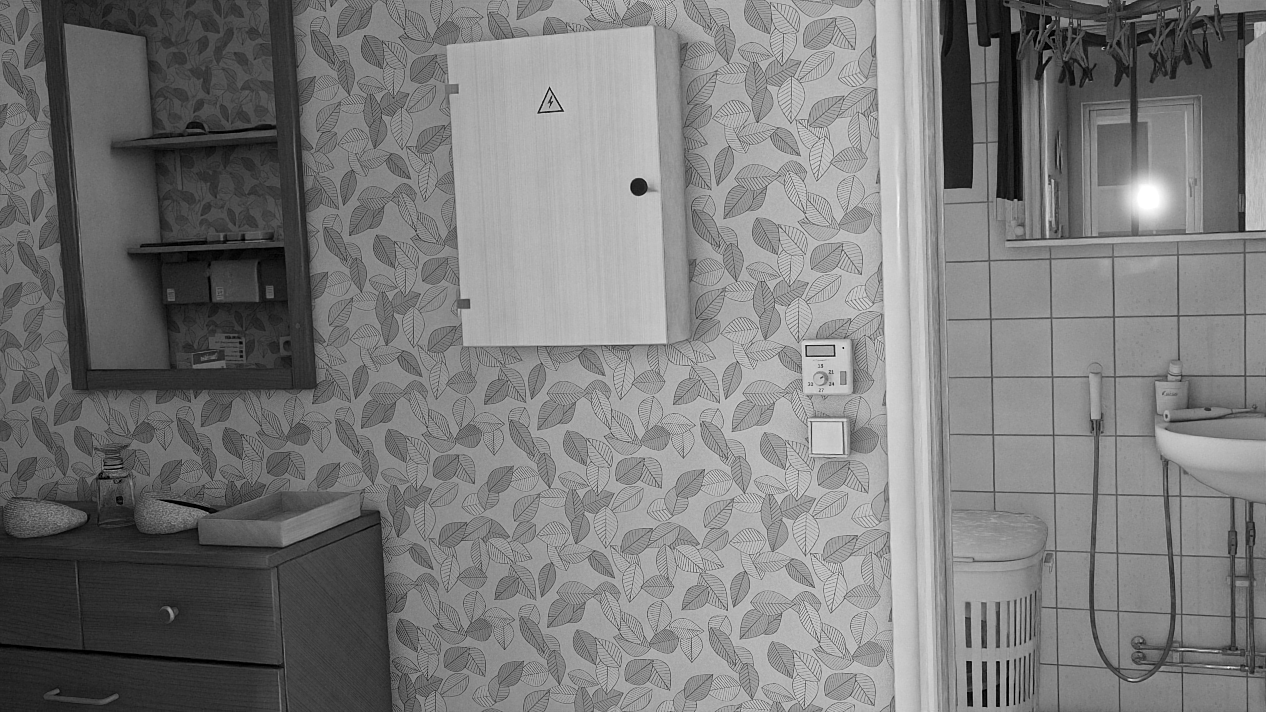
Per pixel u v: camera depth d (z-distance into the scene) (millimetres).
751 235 2322
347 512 2513
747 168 2313
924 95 2204
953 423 3740
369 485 2617
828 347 2269
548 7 2404
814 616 2350
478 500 2543
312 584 2398
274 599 2296
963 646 3180
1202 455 3156
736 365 2353
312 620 2397
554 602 2511
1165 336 3540
